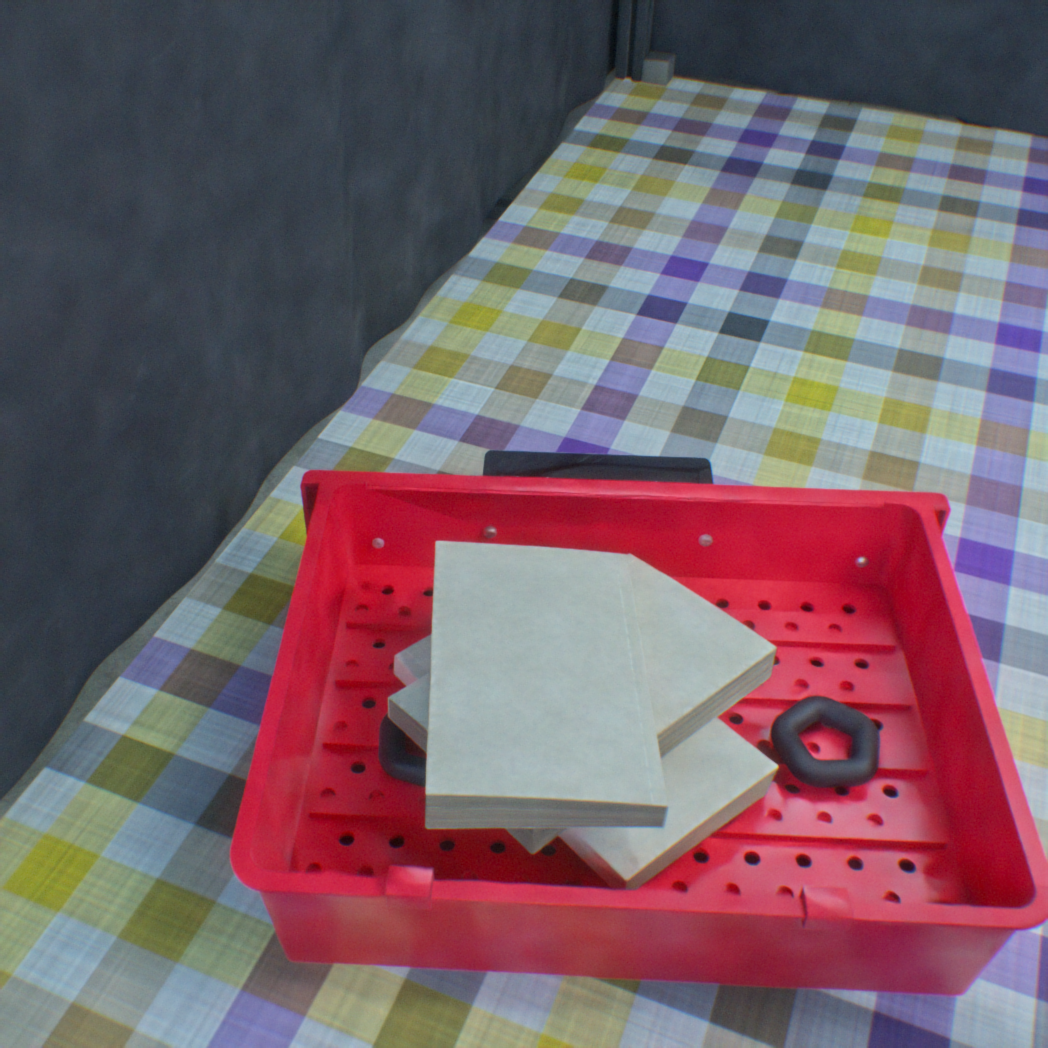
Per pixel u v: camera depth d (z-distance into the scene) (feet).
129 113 1.964
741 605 2.368
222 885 2.012
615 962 1.851
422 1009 1.856
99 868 2.035
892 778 2.067
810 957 1.800
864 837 1.962
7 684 2.066
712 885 1.898
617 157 3.995
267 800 1.827
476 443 2.880
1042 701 2.305
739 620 2.316
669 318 3.282
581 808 1.736
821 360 3.137
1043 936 1.948
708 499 2.315
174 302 2.222
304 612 2.078
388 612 2.329
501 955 1.855
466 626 2.000
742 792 1.927
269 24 2.298
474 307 3.320
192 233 2.219
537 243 3.578
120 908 1.981
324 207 2.647
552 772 1.761
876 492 2.328
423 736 1.933
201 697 2.307
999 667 2.367
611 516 2.344
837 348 3.178
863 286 3.405
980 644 2.412
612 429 2.921
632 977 1.889
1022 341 3.204
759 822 1.983
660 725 1.928
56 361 1.985
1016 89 4.071
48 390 1.992
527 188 3.833
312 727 2.110
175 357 2.269
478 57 3.273
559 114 4.067
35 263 1.875
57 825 2.097
